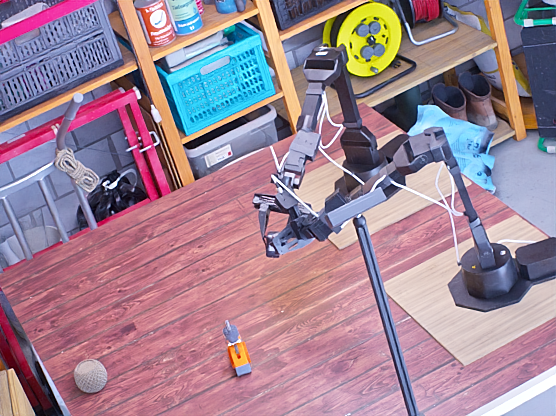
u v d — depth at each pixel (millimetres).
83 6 4306
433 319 3301
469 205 3209
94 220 4502
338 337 3356
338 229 3202
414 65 5011
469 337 3207
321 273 3604
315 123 3579
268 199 3517
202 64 4540
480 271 3271
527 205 4880
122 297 3759
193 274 3762
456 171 3157
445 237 3590
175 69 4575
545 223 4759
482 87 5276
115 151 5124
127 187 4793
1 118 4332
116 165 5148
